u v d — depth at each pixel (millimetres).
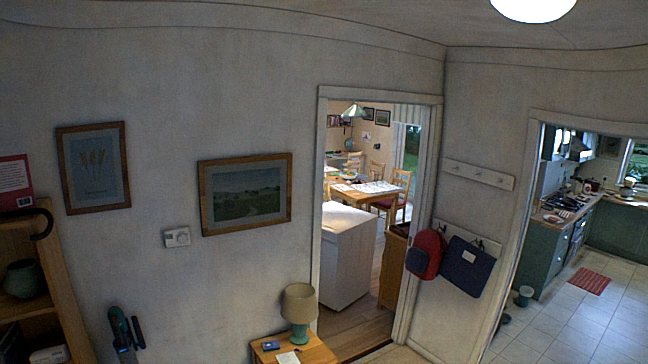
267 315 1809
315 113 1664
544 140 2999
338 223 3082
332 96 1680
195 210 1445
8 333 943
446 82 2128
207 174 1426
